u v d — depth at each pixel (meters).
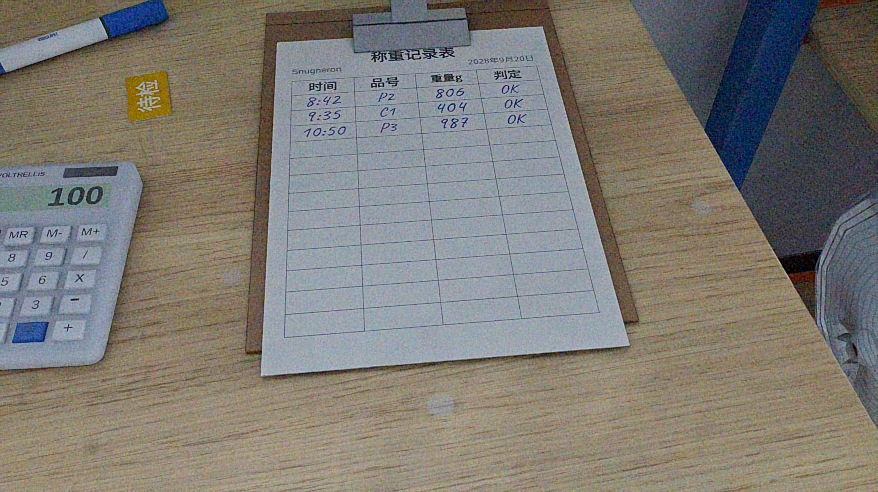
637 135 0.586
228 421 0.450
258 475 0.430
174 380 0.466
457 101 0.604
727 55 1.032
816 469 0.431
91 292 0.486
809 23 0.874
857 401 0.456
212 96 0.614
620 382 0.463
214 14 0.676
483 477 0.429
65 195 0.528
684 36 0.994
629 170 0.565
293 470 0.432
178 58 0.641
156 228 0.535
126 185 0.533
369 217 0.535
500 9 0.674
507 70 0.625
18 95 0.615
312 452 0.438
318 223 0.532
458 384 0.463
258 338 0.479
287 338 0.478
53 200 0.526
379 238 0.524
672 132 0.588
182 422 0.450
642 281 0.507
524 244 0.520
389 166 0.563
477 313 0.488
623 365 0.470
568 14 0.674
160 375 0.468
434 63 0.631
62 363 0.467
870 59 0.852
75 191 0.530
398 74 0.623
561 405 0.455
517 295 0.496
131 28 0.654
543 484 0.427
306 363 0.468
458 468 0.432
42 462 0.436
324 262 0.512
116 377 0.467
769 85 0.935
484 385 0.462
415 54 0.638
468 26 0.660
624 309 0.490
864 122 1.187
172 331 0.486
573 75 0.627
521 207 0.540
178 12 0.678
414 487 0.426
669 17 0.966
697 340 0.480
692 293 0.501
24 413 0.454
